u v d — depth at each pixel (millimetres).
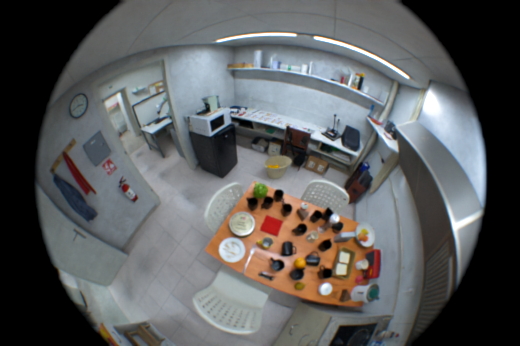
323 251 808
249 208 1056
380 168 1433
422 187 370
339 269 690
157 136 3089
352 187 1808
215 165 2023
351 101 1576
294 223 1009
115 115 3062
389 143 922
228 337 639
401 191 850
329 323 350
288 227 984
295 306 976
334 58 1215
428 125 325
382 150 1447
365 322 264
